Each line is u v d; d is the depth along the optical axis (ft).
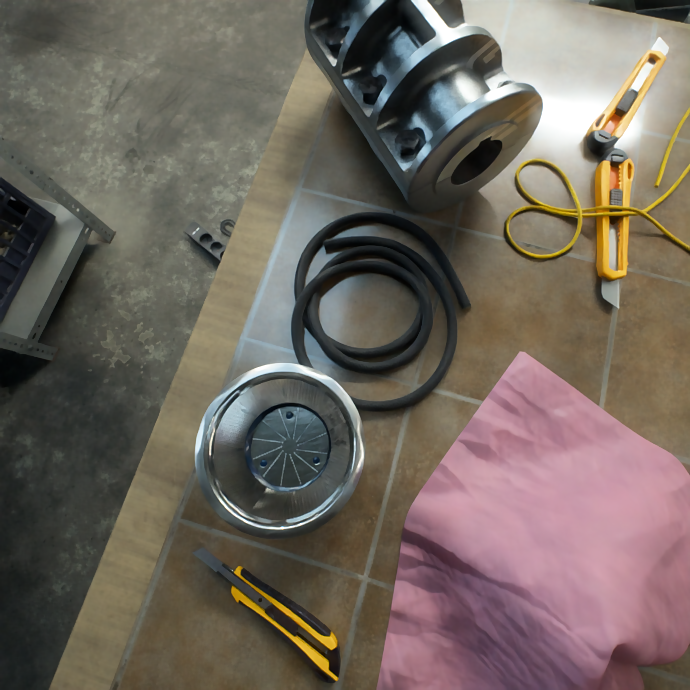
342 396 1.142
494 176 1.479
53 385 4.020
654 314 1.413
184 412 1.349
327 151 1.591
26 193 4.565
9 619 3.514
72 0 5.273
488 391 1.352
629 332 1.398
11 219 4.002
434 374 1.338
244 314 1.432
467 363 1.376
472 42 1.159
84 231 4.046
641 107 1.629
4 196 3.505
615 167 1.534
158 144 4.712
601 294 1.433
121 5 5.244
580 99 1.641
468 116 1.071
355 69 1.319
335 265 1.419
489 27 1.738
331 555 1.233
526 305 1.426
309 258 1.455
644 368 1.367
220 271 1.474
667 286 1.439
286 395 1.231
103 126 4.781
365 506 1.267
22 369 4.063
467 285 1.447
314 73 1.692
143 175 4.610
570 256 1.471
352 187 1.550
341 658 1.166
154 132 4.753
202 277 4.293
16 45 5.096
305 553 1.235
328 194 1.543
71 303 4.233
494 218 1.512
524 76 1.672
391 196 1.539
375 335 1.404
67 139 4.740
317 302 1.404
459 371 1.370
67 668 1.170
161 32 5.127
